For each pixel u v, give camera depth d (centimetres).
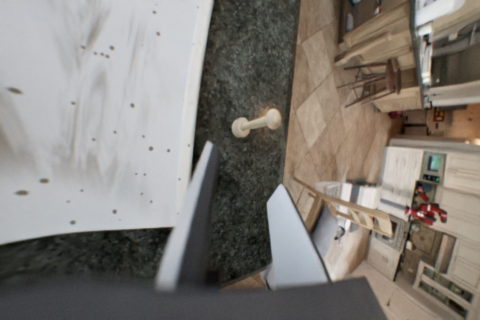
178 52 12.2
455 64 210.9
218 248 18.5
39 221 8.1
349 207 89.5
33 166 7.7
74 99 8.3
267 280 69.6
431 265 262.6
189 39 12.5
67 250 9.4
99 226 10.2
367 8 141.5
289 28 20.3
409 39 126.1
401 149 311.1
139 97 10.9
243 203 20.0
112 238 11.3
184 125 12.8
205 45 13.1
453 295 222.8
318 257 5.7
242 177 19.3
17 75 7.1
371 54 166.2
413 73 163.2
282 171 24.6
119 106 10.1
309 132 154.1
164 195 13.3
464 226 217.2
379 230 96.5
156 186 12.7
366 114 245.8
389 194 333.1
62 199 8.6
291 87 23.4
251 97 18.4
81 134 8.8
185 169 13.4
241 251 20.9
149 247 13.5
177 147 13.4
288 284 6.2
